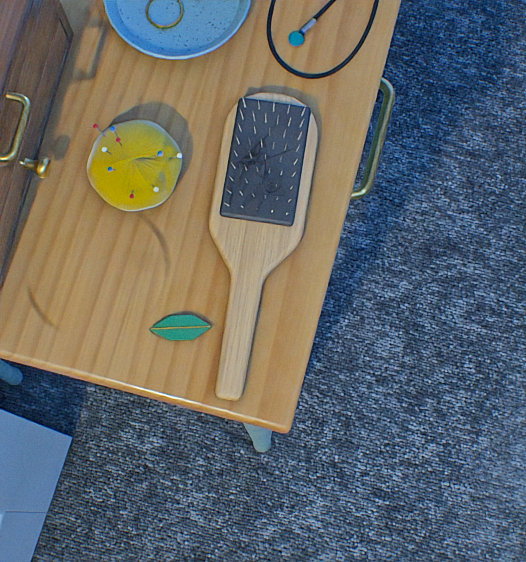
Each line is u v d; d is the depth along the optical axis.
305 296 0.744
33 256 0.752
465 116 1.572
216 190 0.749
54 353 0.738
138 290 0.746
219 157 0.755
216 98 0.775
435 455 1.472
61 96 0.776
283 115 0.754
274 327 0.740
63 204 0.760
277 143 0.750
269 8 0.786
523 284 1.520
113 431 1.483
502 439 1.475
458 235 1.535
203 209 0.758
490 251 1.530
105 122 0.772
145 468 1.472
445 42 1.596
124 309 0.743
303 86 0.776
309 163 0.752
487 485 1.462
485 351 1.500
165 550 1.449
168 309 0.743
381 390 1.491
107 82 0.778
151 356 0.736
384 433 1.478
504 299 1.515
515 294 1.517
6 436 1.136
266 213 0.739
